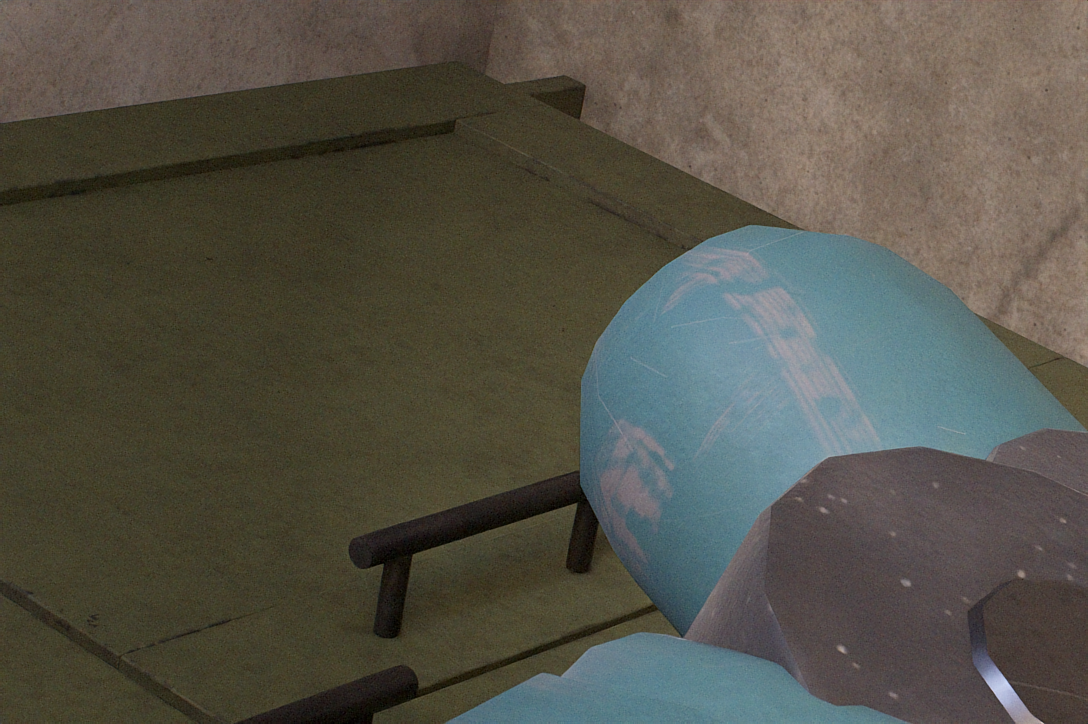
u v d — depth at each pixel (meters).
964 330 0.212
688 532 0.205
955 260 1.643
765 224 1.566
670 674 0.099
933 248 1.650
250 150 1.489
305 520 1.171
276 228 1.428
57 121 1.463
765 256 0.210
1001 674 0.105
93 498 1.131
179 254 1.374
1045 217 1.604
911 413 0.201
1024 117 1.597
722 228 1.546
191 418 1.227
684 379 0.205
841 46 1.655
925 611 0.107
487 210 1.513
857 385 0.203
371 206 1.481
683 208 1.559
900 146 1.647
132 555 1.099
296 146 1.513
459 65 1.679
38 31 1.522
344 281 1.390
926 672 0.104
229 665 1.045
